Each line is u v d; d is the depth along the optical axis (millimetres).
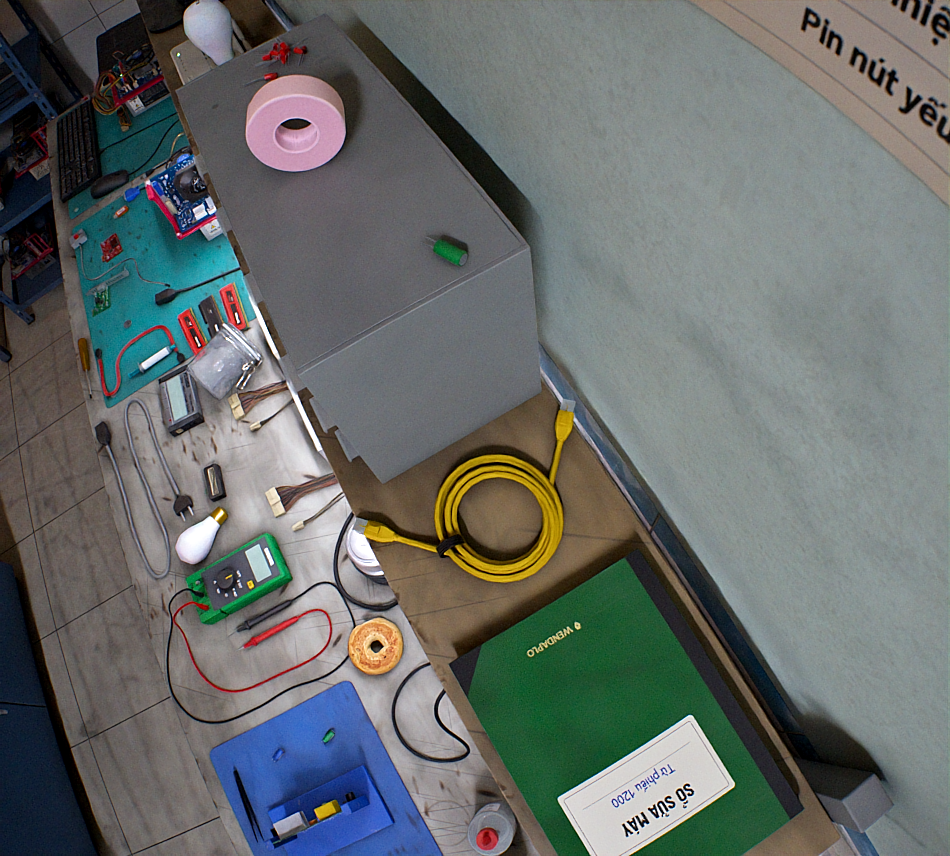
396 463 536
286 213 431
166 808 1654
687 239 315
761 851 395
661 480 553
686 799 408
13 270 2364
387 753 911
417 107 635
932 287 180
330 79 491
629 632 465
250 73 514
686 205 299
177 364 1252
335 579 1028
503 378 513
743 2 187
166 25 938
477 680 464
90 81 2368
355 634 967
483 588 509
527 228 536
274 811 877
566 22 298
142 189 1496
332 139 425
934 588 248
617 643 463
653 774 419
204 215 1279
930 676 276
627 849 399
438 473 553
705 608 619
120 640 1892
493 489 541
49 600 1978
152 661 1853
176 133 1580
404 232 409
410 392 457
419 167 432
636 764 424
